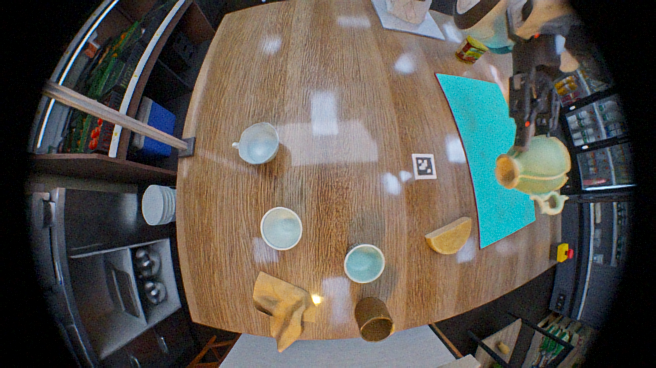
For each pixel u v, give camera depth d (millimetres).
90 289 418
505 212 325
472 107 352
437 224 327
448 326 1004
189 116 353
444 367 206
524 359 883
